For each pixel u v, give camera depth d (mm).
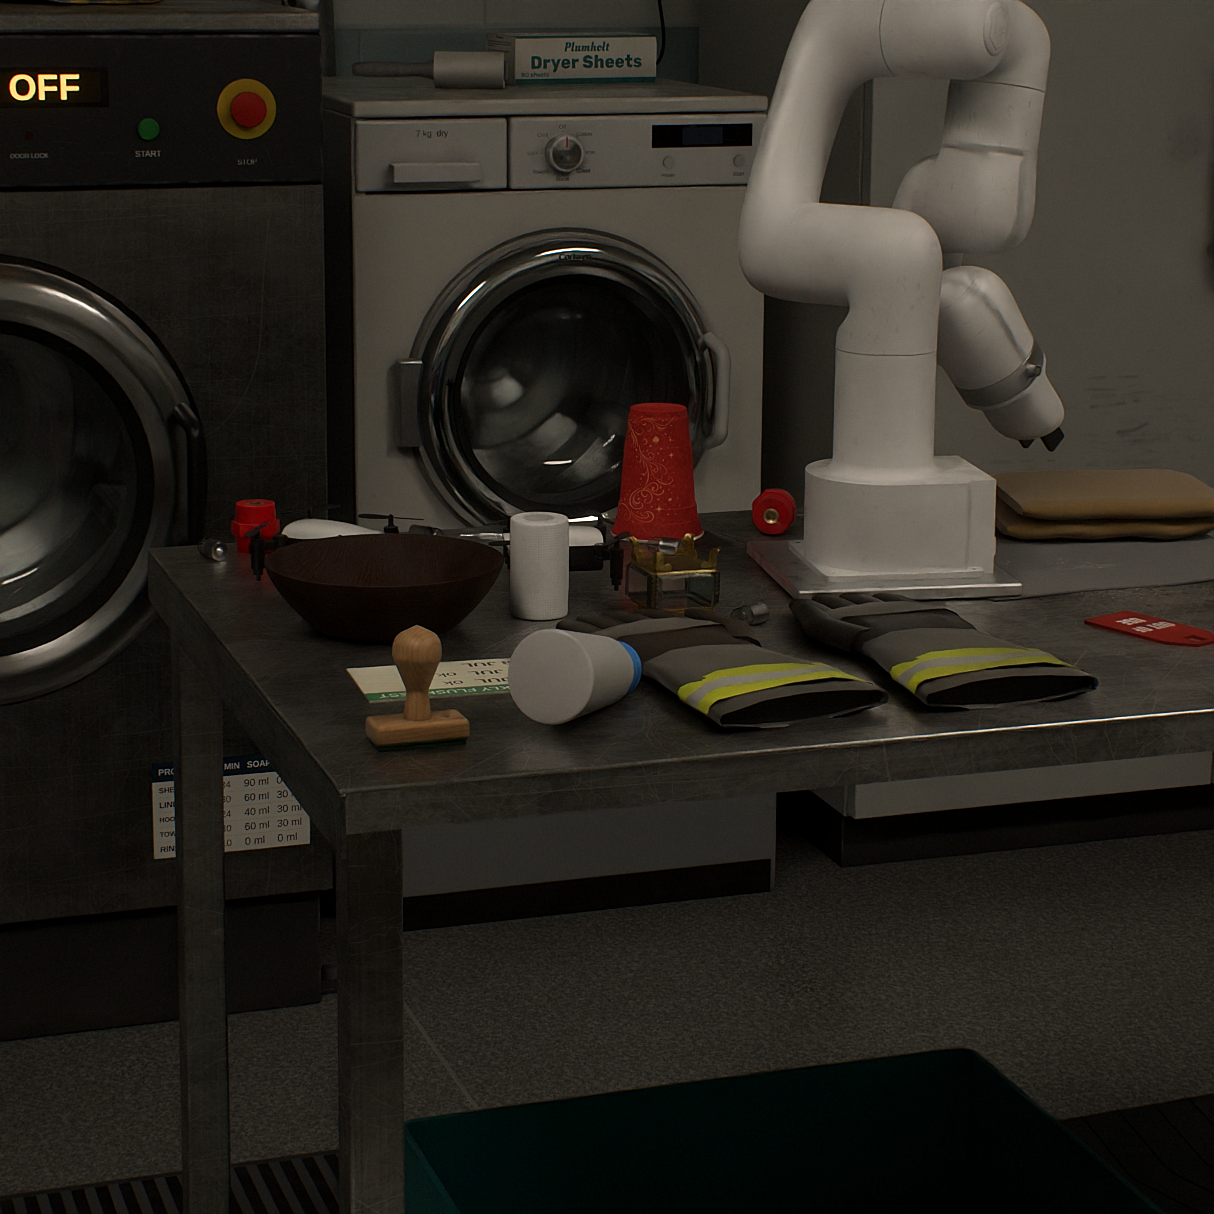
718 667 1936
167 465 3466
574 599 2213
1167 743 1920
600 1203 2442
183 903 2382
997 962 3911
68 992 3625
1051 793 4308
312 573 2167
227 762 3613
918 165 2385
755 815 4153
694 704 1879
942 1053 2526
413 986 3804
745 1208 2488
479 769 1774
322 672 1996
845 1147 2510
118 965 3640
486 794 1766
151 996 3663
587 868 4082
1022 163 2334
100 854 3583
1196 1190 2580
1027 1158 2430
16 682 3458
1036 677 1940
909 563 2235
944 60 2262
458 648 2064
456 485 3920
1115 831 4431
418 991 3787
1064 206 4123
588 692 1831
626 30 4620
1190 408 4257
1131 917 4092
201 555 2353
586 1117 2423
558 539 2137
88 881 3585
